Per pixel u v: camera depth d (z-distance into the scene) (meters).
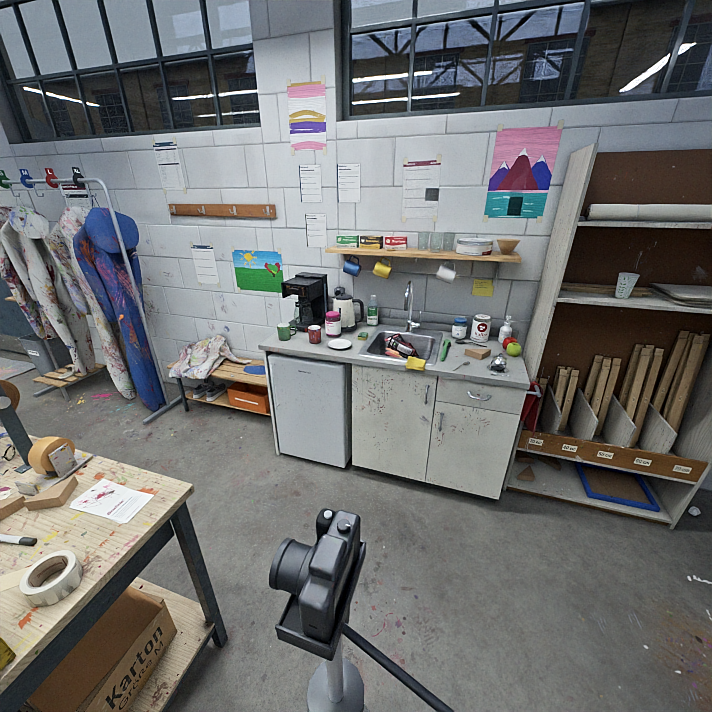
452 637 1.422
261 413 2.670
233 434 2.637
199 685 1.282
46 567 0.788
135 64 2.270
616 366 1.948
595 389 1.988
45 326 2.997
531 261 1.903
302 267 2.368
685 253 1.657
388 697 1.251
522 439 1.942
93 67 2.372
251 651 1.378
